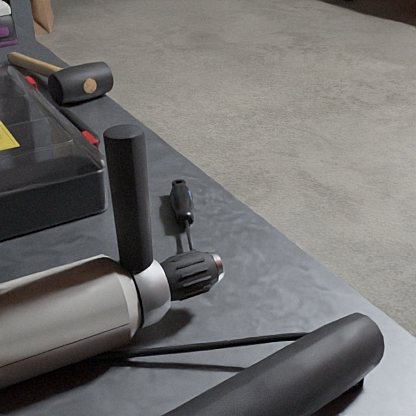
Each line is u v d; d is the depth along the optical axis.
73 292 0.548
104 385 0.564
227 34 2.183
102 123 1.062
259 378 0.481
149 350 0.583
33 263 0.726
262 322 0.630
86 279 0.558
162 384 0.564
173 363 0.585
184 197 0.794
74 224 0.794
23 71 1.300
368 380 0.561
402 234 1.109
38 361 0.538
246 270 0.704
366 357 0.526
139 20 2.370
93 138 0.844
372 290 0.980
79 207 0.794
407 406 0.535
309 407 0.495
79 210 0.796
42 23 2.228
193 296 0.618
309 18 2.331
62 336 0.540
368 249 1.073
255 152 1.399
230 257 0.725
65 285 0.552
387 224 1.138
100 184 0.795
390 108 1.591
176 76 1.834
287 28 2.227
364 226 1.134
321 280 0.685
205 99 1.675
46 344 0.535
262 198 1.228
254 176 1.305
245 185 1.273
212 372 0.574
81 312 0.545
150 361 0.588
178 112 1.605
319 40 2.096
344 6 2.467
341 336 0.522
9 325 0.523
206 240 0.756
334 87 1.725
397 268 1.026
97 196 0.800
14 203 0.751
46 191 0.764
